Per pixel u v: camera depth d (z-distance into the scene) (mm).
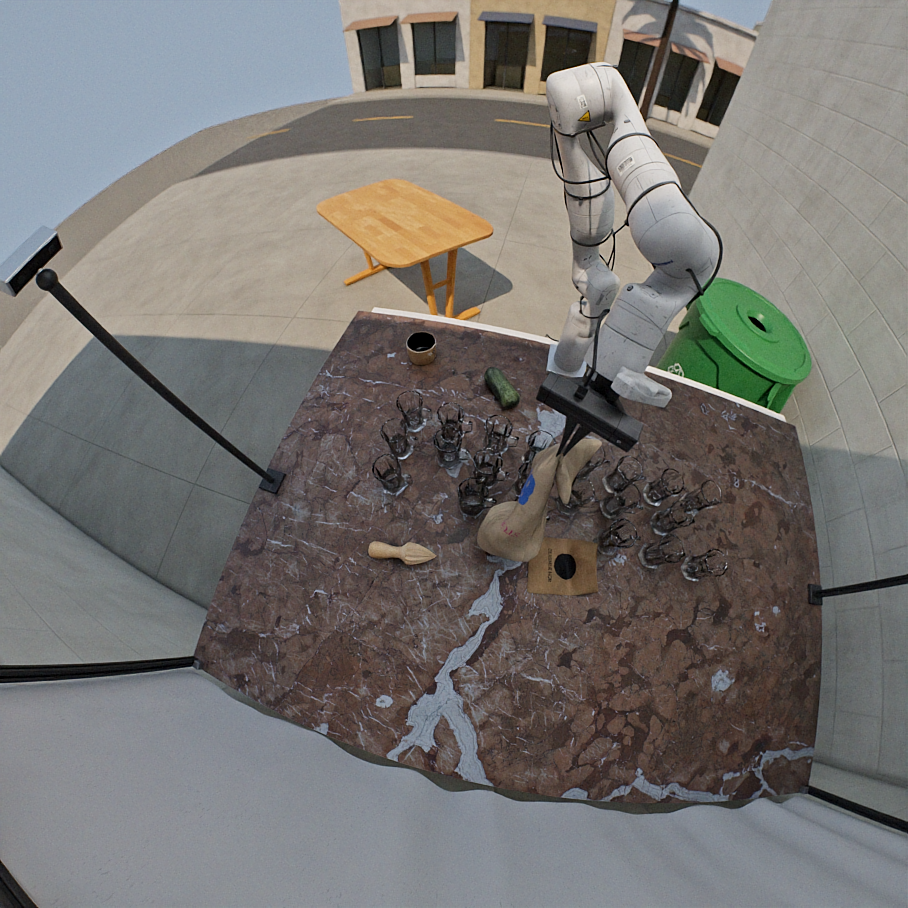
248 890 164
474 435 857
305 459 825
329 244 2779
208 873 159
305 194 3453
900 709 466
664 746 542
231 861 187
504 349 985
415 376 937
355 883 222
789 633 624
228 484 1722
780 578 688
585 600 688
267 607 668
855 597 786
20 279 164
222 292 2528
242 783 318
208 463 1778
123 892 93
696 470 823
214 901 134
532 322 2261
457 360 964
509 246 2718
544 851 352
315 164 4081
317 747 504
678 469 823
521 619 673
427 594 694
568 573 711
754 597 672
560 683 615
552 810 473
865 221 752
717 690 585
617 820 447
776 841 300
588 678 617
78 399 2050
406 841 319
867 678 626
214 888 147
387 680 616
